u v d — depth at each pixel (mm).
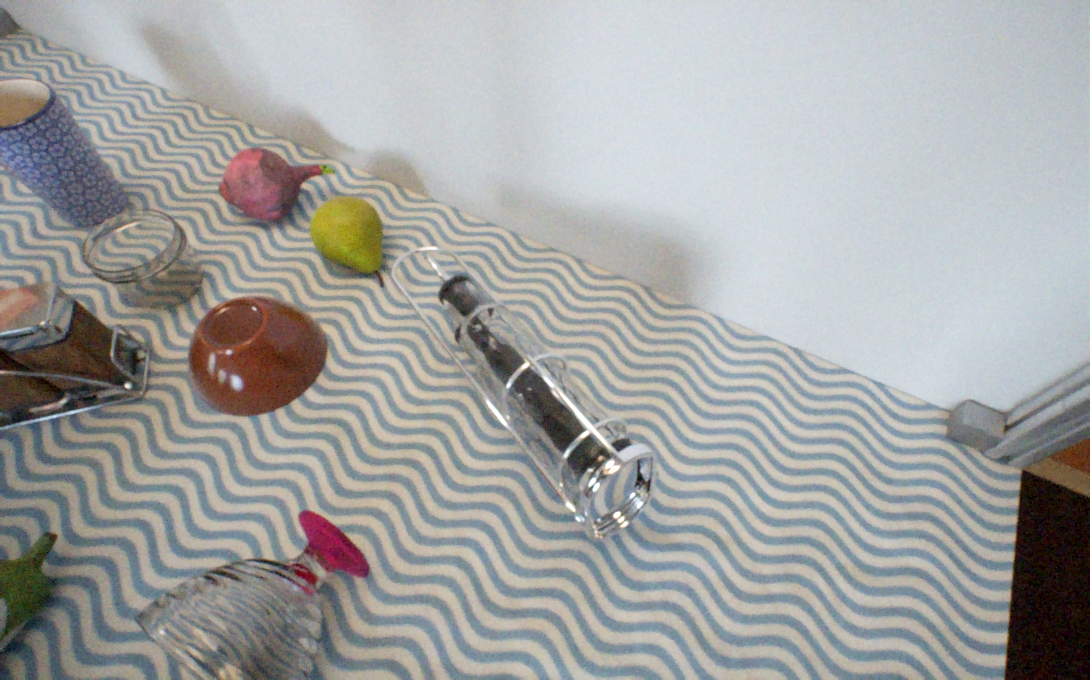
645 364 523
